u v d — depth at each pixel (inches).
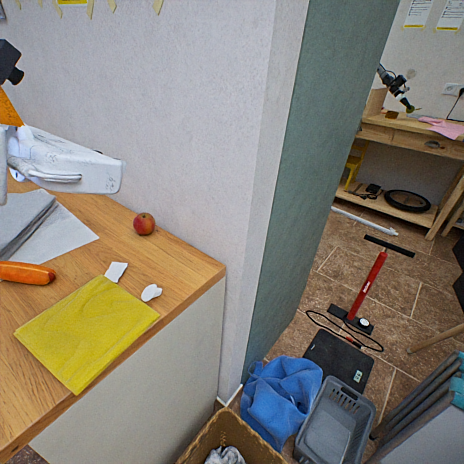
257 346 46.48
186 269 26.48
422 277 77.61
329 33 20.92
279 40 16.32
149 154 28.02
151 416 28.00
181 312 23.96
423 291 73.17
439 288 74.40
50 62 32.30
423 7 84.36
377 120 85.52
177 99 22.28
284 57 17.45
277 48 16.49
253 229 24.85
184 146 24.22
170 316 22.76
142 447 29.46
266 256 30.98
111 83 26.78
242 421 37.33
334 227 96.30
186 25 18.75
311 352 56.19
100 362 18.31
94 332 20.14
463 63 84.39
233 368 39.69
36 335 19.55
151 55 21.94
